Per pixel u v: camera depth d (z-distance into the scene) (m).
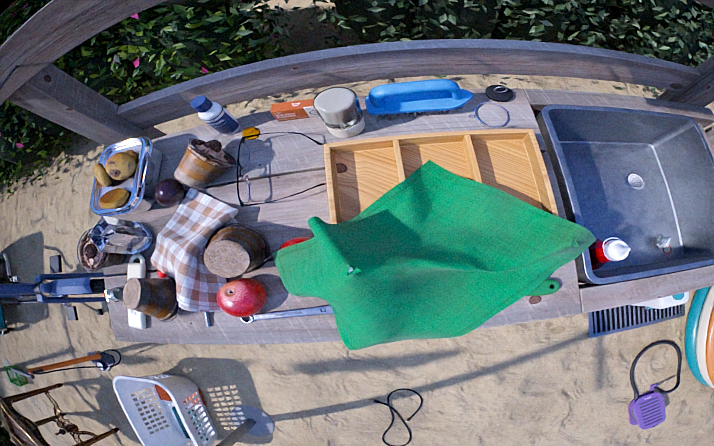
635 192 0.710
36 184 1.422
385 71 0.517
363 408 1.309
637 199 0.708
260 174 0.530
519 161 0.525
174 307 0.466
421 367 1.329
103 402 1.285
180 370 1.319
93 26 0.152
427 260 0.408
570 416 1.296
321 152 0.533
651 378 1.311
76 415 1.263
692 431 1.268
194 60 0.975
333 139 0.535
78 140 1.447
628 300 0.509
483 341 1.338
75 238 1.383
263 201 0.526
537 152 0.492
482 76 1.455
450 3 0.880
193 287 0.458
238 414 1.293
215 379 1.320
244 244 0.443
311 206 0.525
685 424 1.274
